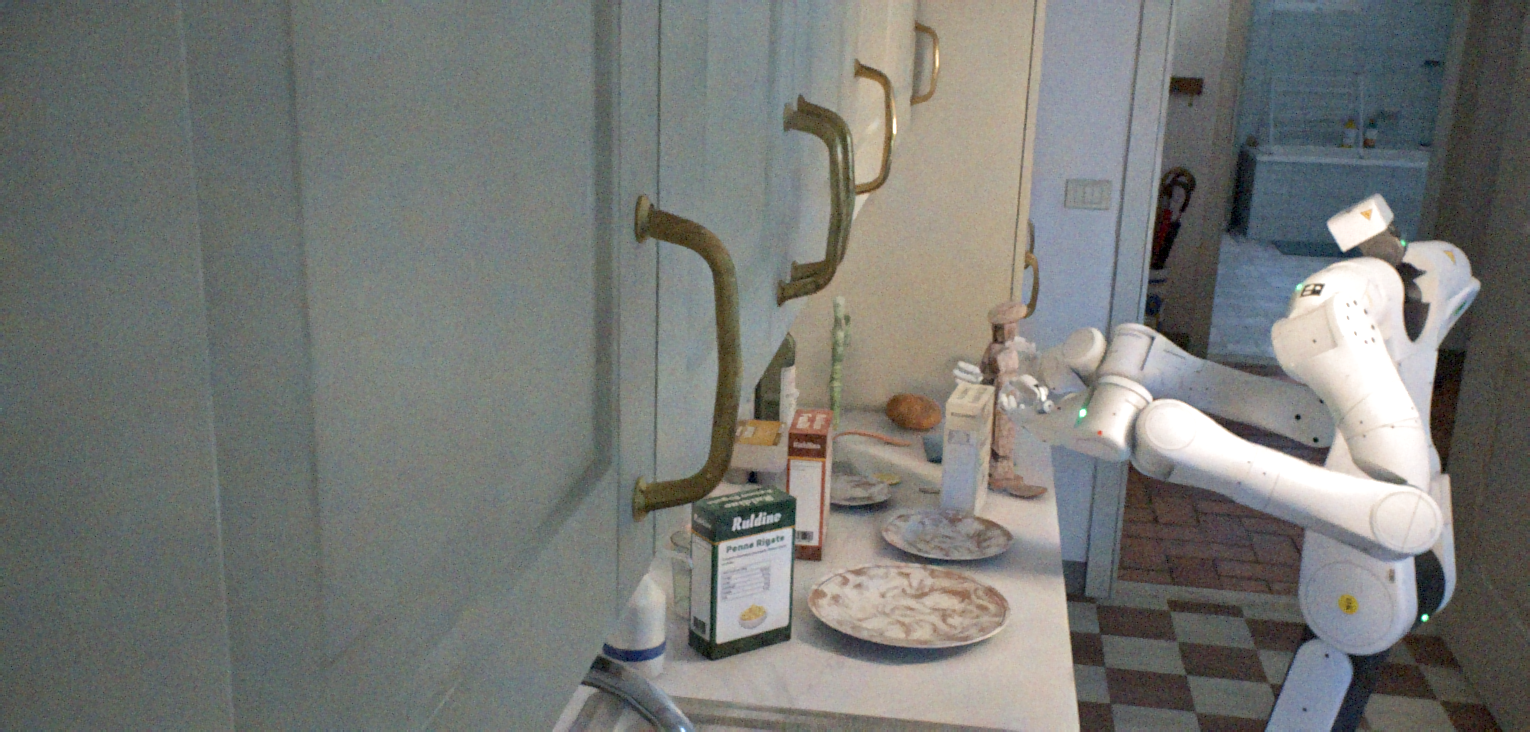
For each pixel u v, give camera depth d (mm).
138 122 265
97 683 265
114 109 257
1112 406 1989
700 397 822
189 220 283
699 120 779
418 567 417
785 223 1119
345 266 356
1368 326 1995
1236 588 4430
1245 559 4649
